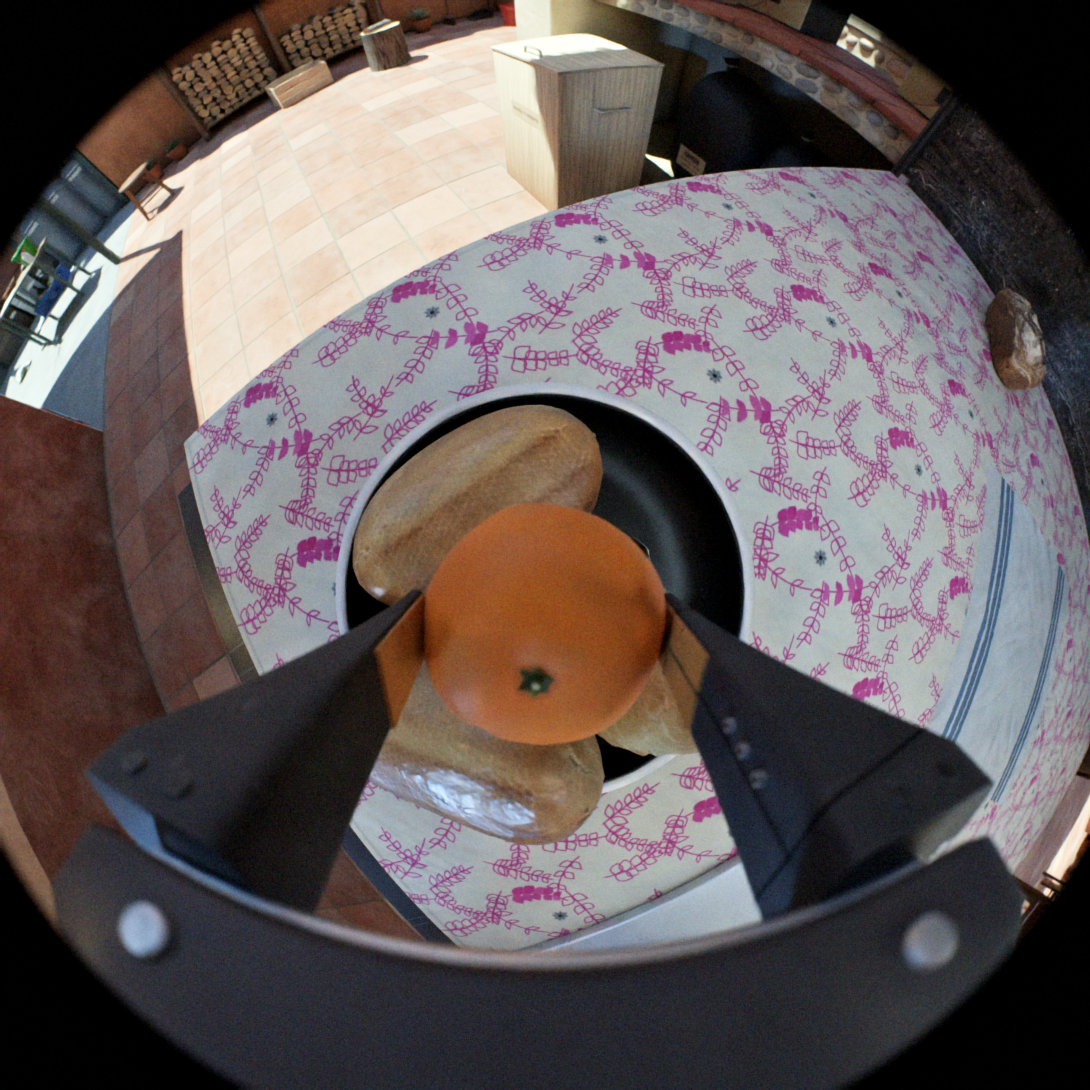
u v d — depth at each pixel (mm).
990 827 259
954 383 305
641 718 166
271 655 302
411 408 312
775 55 345
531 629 89
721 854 282
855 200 325
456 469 199
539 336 314
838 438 303
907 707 284
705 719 78
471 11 1485
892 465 300
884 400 305
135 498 1229
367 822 291
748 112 677
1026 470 294
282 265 1281
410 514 193
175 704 1167
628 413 233
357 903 1103
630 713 168
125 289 1352
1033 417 299
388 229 1272
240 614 305
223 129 1495
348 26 1108
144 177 1312
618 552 97
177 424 1243
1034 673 274
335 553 306
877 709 52
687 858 282
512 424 204
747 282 315
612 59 588
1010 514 291
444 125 1329
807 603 295
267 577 306
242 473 313
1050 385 281
